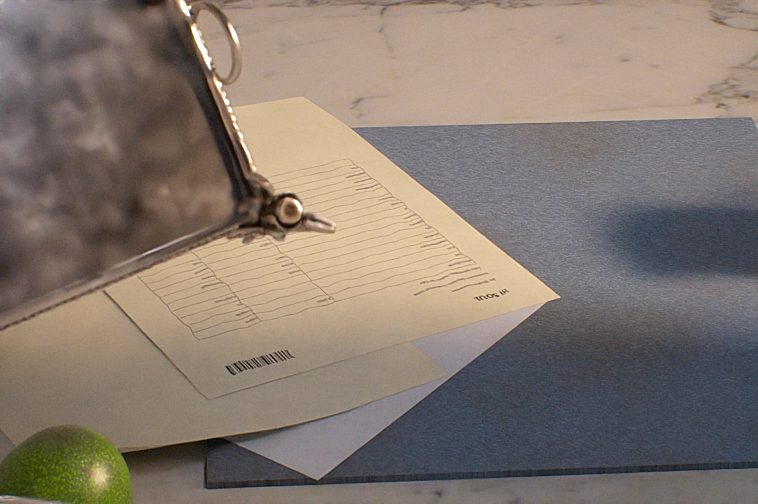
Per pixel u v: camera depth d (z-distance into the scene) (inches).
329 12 58.79
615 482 39.71
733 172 50.31
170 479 39.67
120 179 27.90
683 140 51.76
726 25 58.25
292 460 39.91
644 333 44.00
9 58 27.36
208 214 28.46
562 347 43.50
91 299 45.21
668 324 44.31
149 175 28.11
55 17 27.76
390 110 53.44
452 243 47.15
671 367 42.88
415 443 40.47
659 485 39.64
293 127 52.14
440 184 49.65
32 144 27.36
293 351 43.14
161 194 28.16
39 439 35.36
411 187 49.45
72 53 27.81
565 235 47.58
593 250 47.00
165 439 40.46
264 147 51.14
